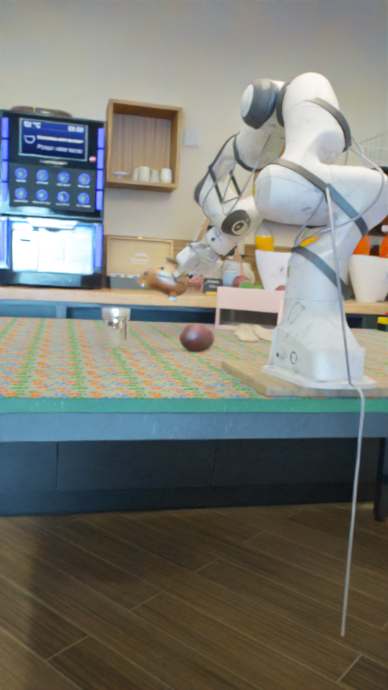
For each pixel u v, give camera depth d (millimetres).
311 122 1091
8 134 2222
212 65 2951
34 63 2764
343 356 988
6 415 866
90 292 2229
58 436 888
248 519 2437
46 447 2289
